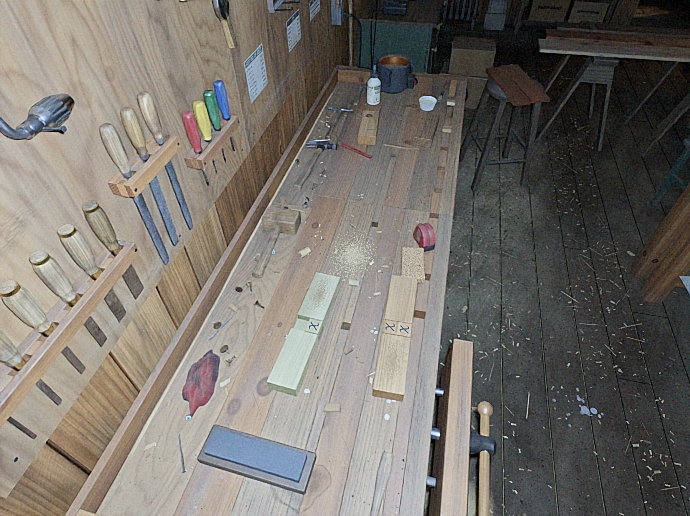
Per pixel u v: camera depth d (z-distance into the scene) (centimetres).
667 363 198.8
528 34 477.0
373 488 84.9
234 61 121.8
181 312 119.5
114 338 91.1
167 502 89.2
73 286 76.9
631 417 181.6
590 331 211.0
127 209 88.4
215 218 129.7
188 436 98.4
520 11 461.5
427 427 93.1
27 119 61.4
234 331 117.7
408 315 109.1
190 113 98.3
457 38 350.1
